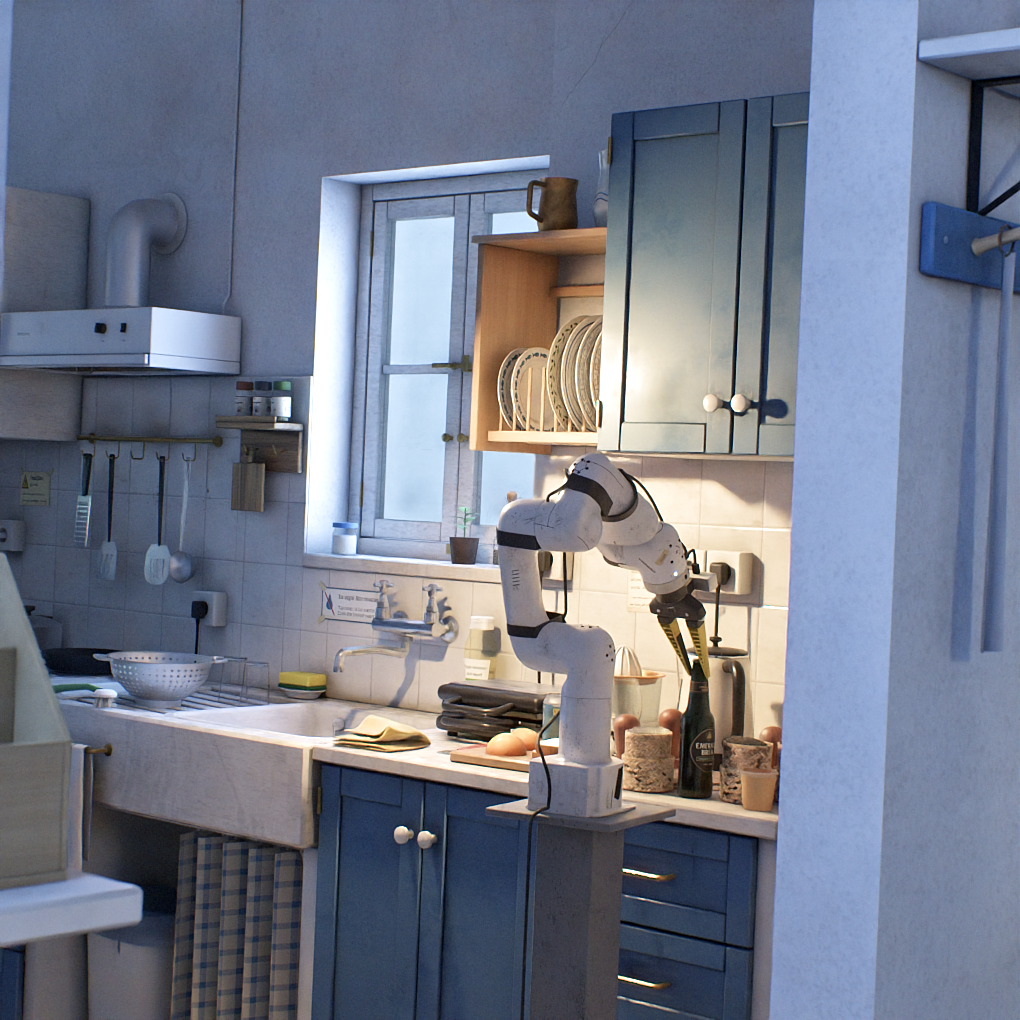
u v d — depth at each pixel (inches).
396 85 183.52
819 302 80.84
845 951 79.44
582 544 121.18
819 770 80.38
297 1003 157.25
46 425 209.16
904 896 79.99
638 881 134.37
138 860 185.80
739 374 142.75
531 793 122.60
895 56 78.81
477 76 177.10
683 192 146.60
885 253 78.92
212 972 163.11
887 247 78.87
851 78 80.09
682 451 145.84
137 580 205.47
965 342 82.00
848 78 80.18
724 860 129.59
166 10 204.91
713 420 144.12
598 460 122.92
